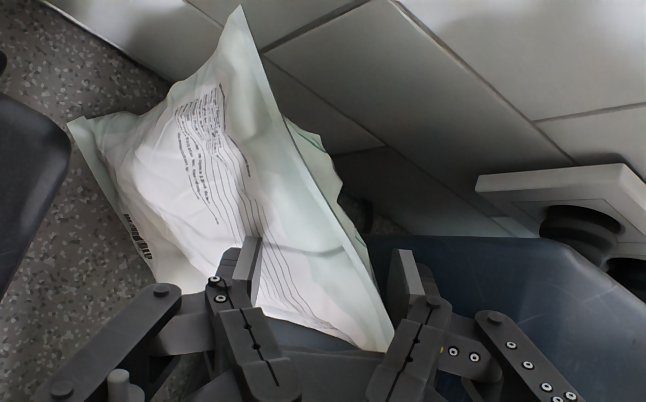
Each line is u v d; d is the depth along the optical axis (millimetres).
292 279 224
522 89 250
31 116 235
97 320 351
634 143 258
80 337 345
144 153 260
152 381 167
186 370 382
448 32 232
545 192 298
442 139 320
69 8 334
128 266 363
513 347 166
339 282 214
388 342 218
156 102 376
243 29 182
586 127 259
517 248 219
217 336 163
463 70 252
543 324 201
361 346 235
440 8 220
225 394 138
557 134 273
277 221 212
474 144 312
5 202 225
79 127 348
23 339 328
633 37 199
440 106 287
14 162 227
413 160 360
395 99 297
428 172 369
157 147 251
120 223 360
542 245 213
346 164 408
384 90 292
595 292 215
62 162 242
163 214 278
